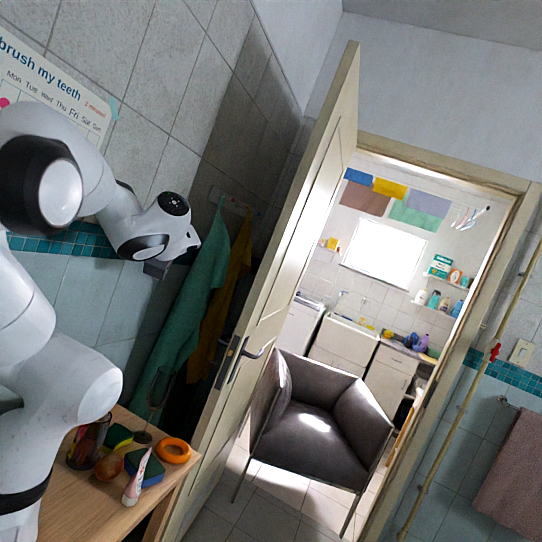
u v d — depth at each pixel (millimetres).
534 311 1649
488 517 1697
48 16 636
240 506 1957
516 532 1663
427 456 1772
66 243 864
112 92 815
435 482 1762
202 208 1375
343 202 3189
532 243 1652
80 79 735
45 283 853
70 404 519
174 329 1401
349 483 1964
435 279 4023
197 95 1087
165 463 958
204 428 1165
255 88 1380
